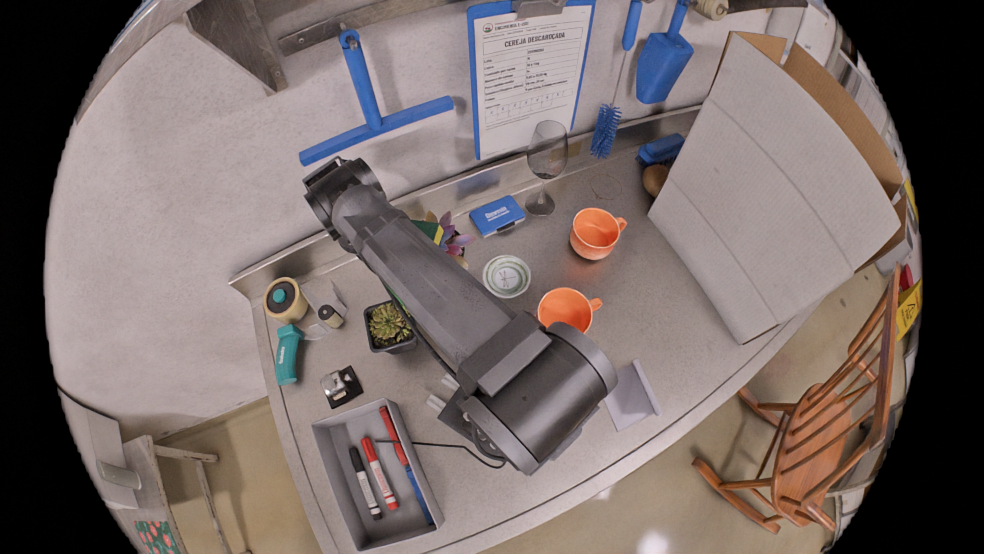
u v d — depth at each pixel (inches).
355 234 11.30
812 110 11.81
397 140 24.33
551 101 24.30
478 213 31.07
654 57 21.77
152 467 30.09
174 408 39.54
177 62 11.25
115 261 17.40
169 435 46.32
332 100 19.08
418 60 19.45
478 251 30.18
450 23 17.99
